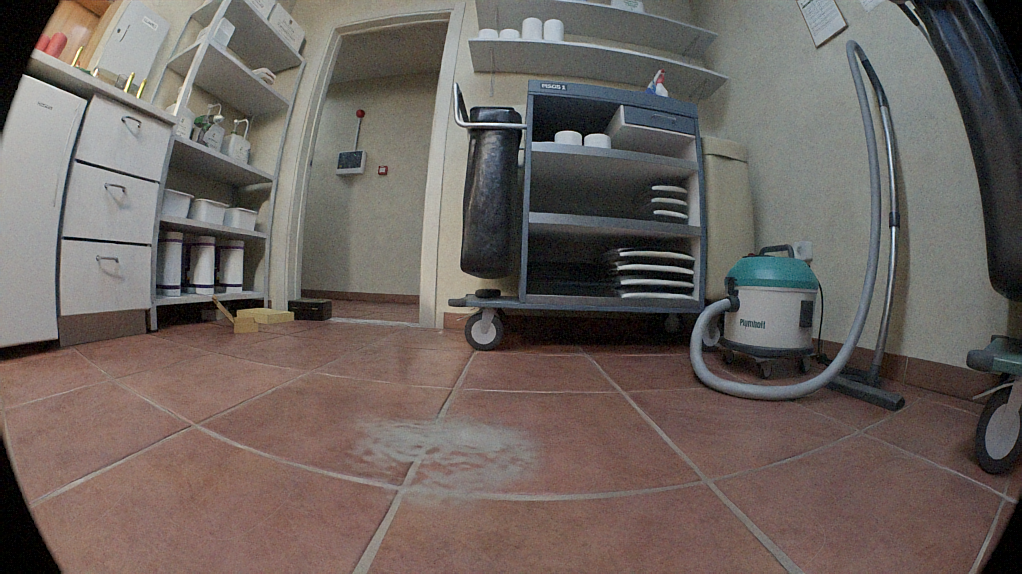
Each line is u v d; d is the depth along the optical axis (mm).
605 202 1674
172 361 582
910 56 328
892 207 531
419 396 704
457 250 1717
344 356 986
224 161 1175
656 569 225
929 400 364
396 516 300
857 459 302
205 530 168
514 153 1214
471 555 255
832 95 784
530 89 1160
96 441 152
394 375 842
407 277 3149
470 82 1701
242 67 1086
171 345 707
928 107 339
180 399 410
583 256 1676
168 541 120
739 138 1508
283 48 1400
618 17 1489
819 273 999
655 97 1174
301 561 193
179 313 1206
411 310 2542
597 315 1741
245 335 1062
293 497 284
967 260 294
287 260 1689
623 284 1220
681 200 1304
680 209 1322
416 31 2398
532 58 1559
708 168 1226
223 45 930
